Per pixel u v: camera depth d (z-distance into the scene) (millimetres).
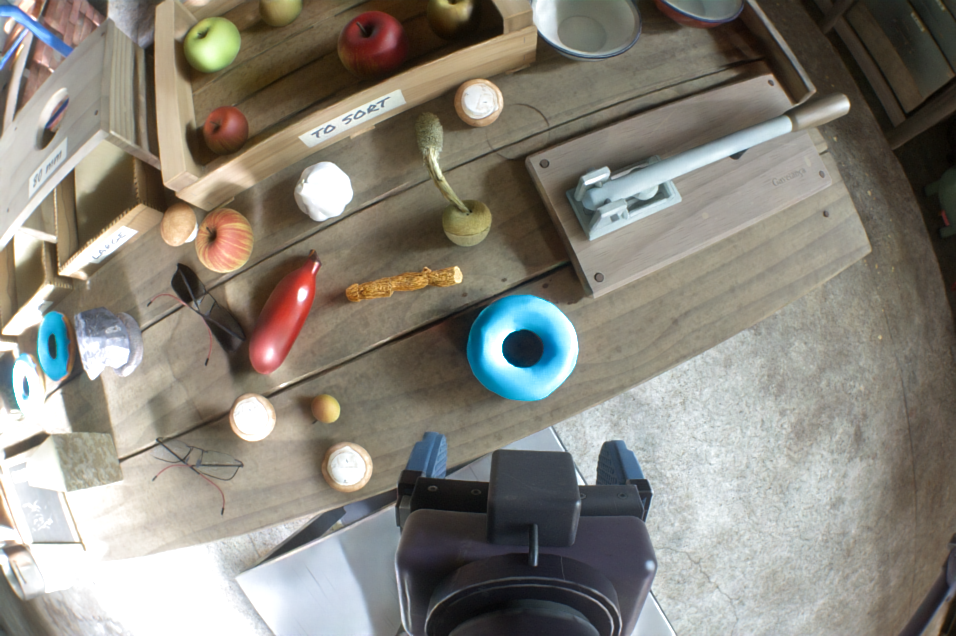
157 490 472
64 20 1168
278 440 468
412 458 225
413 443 459
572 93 484
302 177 454
